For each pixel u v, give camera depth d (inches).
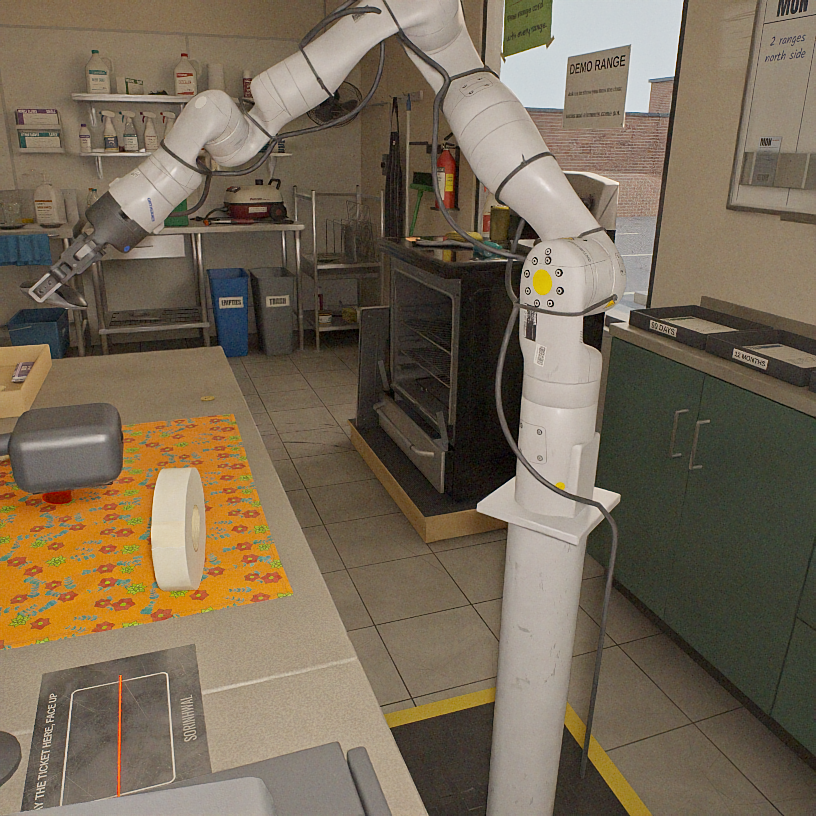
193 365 62.84
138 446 45.63
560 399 32.05
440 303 122.85
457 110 33.82
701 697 74.65
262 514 37.39
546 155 32.43
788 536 62.47
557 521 33.59
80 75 181.77
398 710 72.62
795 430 60.61
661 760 66.75
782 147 73.33
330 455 133.14
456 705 73.23
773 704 66.29
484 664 79.36
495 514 34.68
